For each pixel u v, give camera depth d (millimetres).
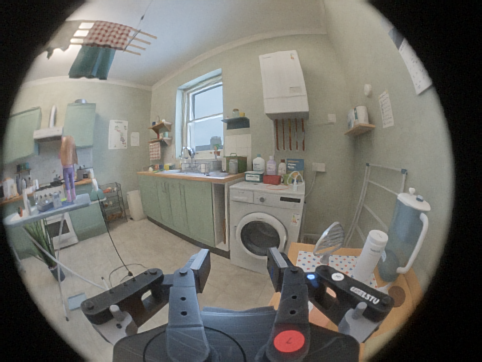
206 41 1343
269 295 875
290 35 1012
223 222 1383
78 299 382
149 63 1616
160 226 2076
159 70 1922
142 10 460
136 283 51
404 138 244
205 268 94
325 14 416
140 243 1570
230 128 1718
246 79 1489
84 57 387
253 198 1074
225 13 796
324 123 1148
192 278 65
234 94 1617
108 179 2071
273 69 1042
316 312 145
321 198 1290
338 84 941
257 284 1018
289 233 954
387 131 396
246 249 1131
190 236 1575
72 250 945
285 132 1394
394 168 349
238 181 1402
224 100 1707
